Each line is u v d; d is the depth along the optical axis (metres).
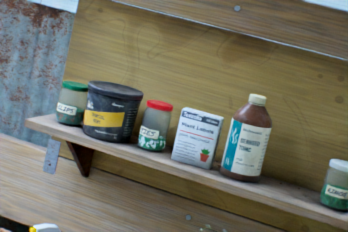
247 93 2.136
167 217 2.254
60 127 2.144
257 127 1.981
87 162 2.290
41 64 2.467
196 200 2.218
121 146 2.090
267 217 2.150
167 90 2.216
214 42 2.155
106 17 2.260
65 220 2.372
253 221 2.165
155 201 2.262
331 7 2.036
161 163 2.021
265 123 1.989
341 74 2.042
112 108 2.077
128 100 2.082
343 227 1.872
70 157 2.345
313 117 2.079
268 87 2.114
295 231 2.126
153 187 2.263
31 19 2.473
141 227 2.286
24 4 2.468
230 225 2.190
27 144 2.407
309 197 2.008
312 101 2.076
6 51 2.520
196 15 2.165
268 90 2.115
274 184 2.060
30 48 2.488
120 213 2.305
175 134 2.221
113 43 2.260
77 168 2.341
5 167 2.429
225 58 2.148
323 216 1.886
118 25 2.250
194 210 2.223
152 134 2.091
